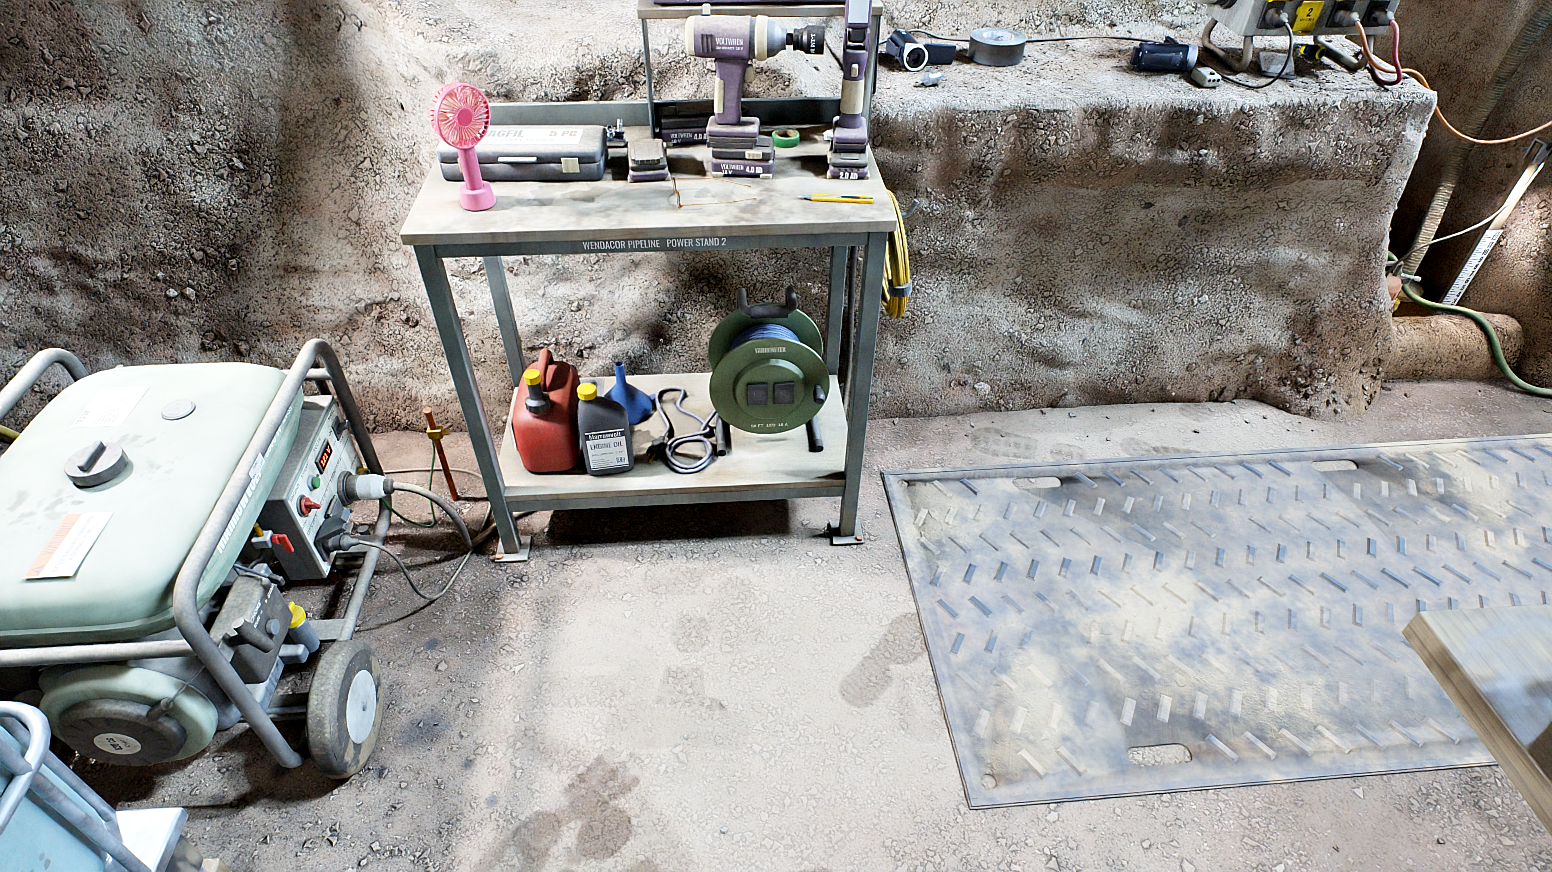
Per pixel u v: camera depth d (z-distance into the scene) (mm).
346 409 1817
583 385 1854
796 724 1748
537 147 1593
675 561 2059
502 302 2053
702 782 1656
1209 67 2110
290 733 1723
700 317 2287
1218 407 2508
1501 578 2036
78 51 2064
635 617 1938
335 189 2243
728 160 1632
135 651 1266
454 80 1838
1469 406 2521
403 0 1862
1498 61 2646
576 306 2264
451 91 1424
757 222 1520
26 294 2266
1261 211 2197
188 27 2044
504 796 1631
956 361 2406
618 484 1965
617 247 1545
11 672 1444
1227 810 1624
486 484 1903
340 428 1780
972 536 2121
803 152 1738
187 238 2251
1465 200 2768
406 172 2170
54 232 2220
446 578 2014
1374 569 2056
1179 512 2188
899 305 1758
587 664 1847
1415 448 2375
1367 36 2069
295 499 1605
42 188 2172
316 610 1944
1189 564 2058
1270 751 1705
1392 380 2612
